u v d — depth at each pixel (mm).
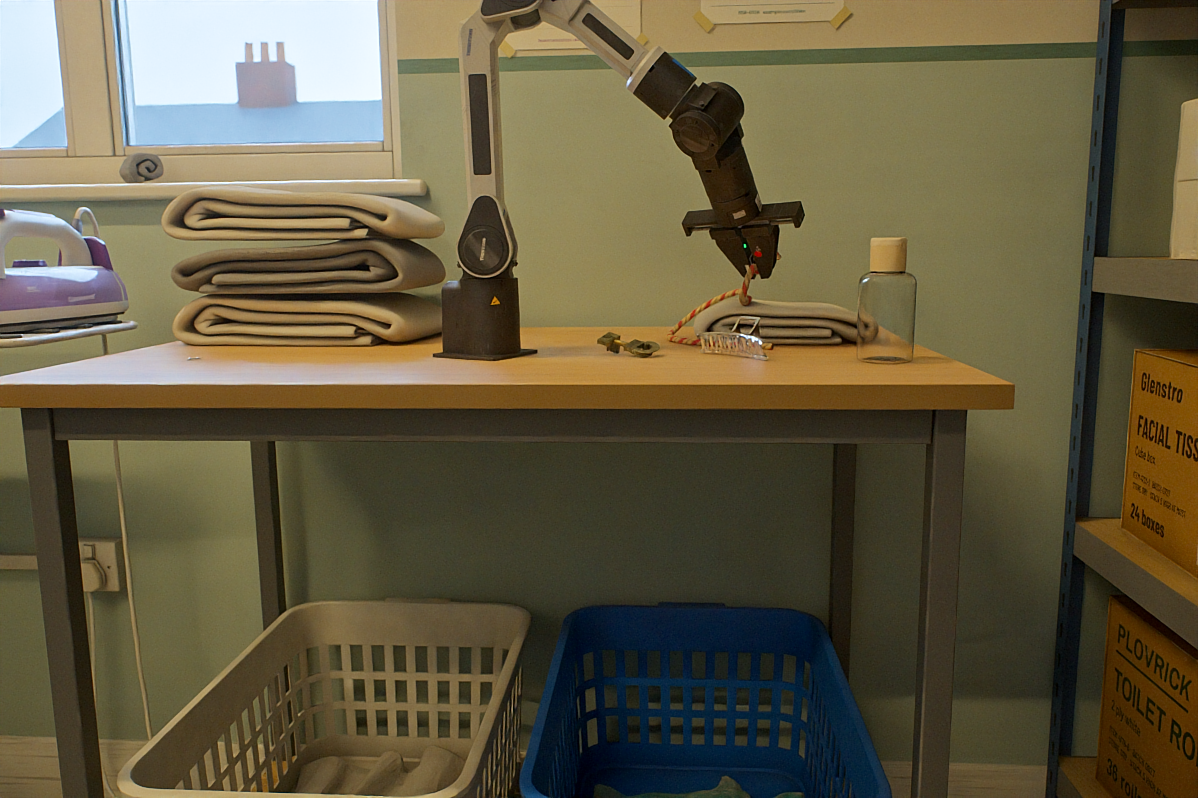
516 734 1444
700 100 1035
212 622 1621
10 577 1635
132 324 1335
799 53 1408
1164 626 1302
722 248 1181
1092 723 1538
